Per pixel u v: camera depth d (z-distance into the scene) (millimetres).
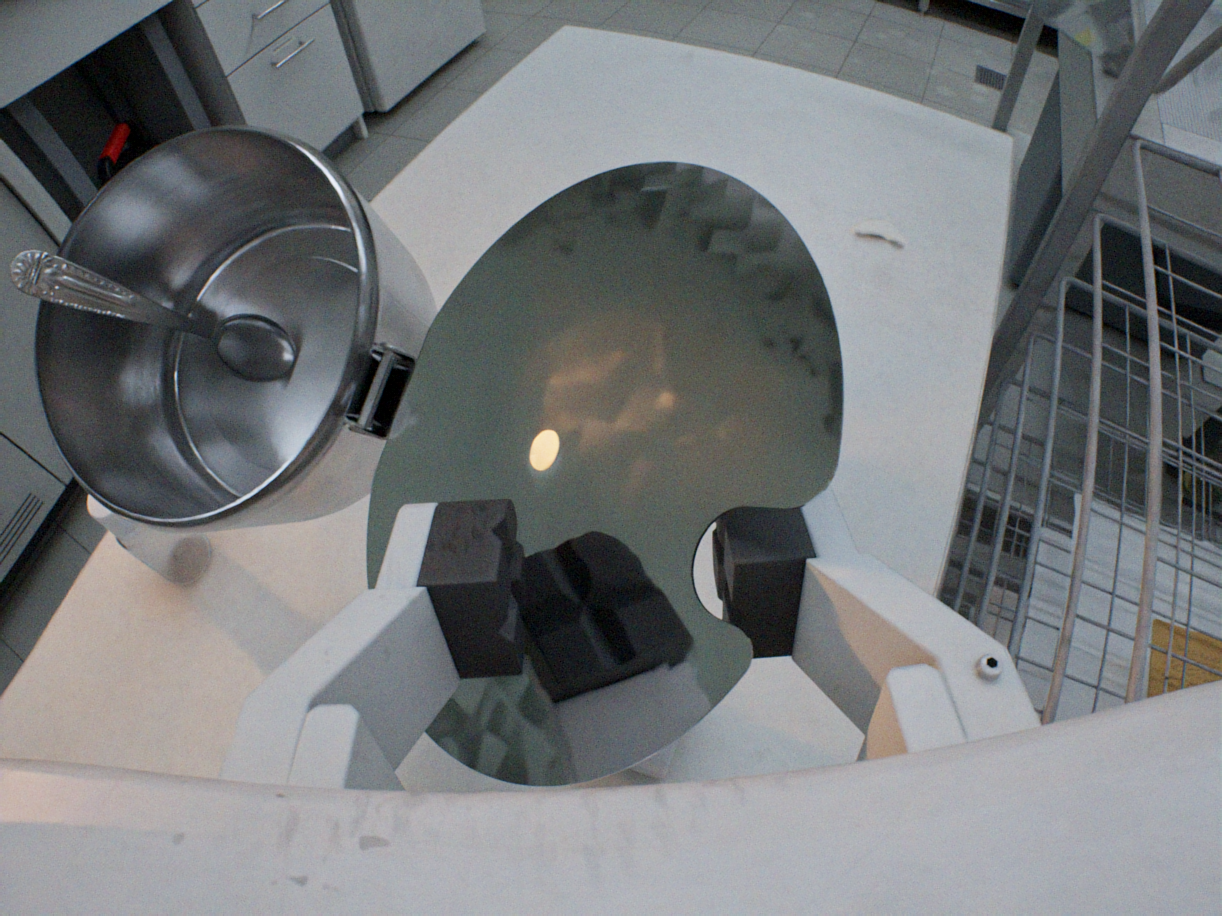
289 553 383
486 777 320
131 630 361
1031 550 461
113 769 50
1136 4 625
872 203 505
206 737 330
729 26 2299
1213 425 1002
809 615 81
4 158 938
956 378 421
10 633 1252
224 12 1325
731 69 611
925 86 2081
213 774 320
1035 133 1406
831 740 321
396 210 526
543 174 536
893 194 511
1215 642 488
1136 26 596
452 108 2079
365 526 390
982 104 2034
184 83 1387
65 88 1491
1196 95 581
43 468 1245
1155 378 327
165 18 1310
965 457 393
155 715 335
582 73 616
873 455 397
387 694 75
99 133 1633
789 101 580
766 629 85
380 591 78
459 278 482
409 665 78
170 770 320
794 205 505
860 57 2176
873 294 458
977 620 525
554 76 616
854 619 73
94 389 166
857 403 415
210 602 369
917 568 361
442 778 320
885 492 385
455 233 506
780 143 546
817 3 2420
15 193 990
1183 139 537
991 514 1300
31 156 1482
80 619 365
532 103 592
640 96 590
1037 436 1199
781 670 339
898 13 2393
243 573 378
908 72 2129
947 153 540
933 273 467
